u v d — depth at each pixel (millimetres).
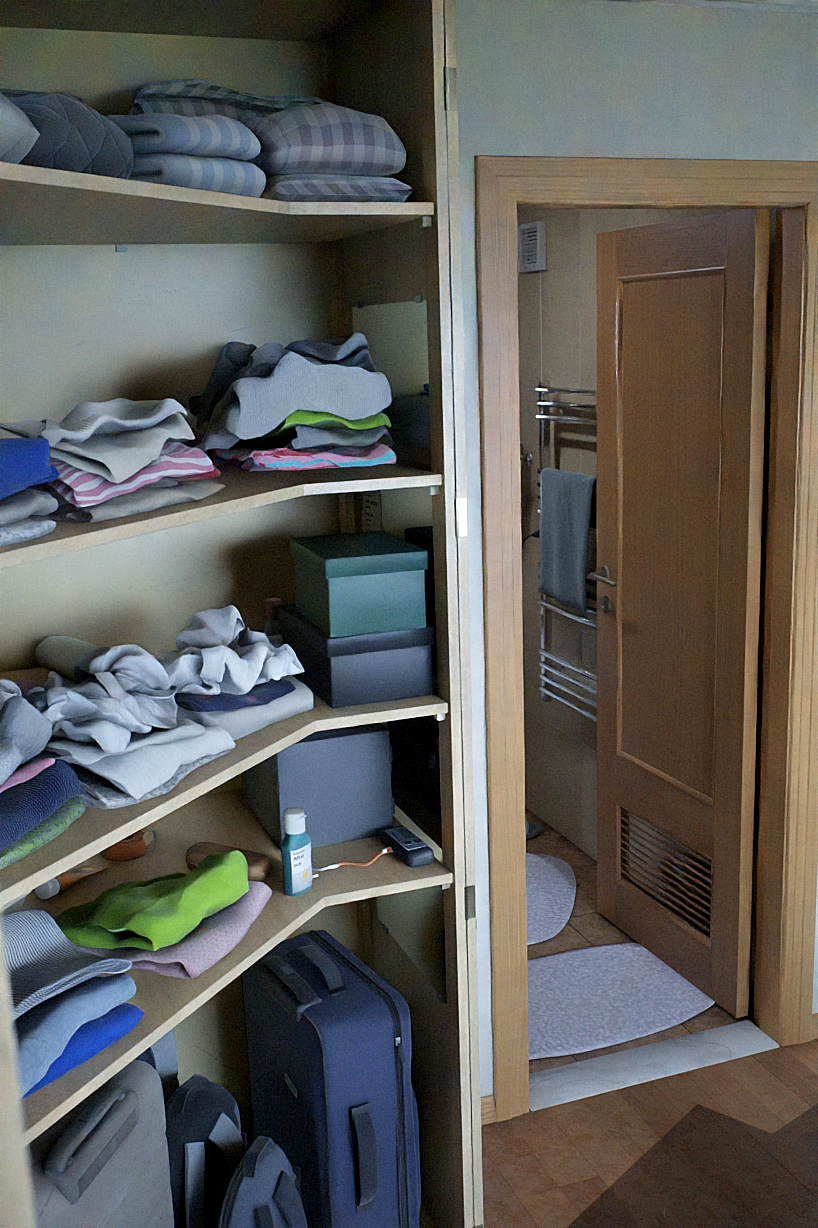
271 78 2363
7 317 2283
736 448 3116
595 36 2594
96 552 2417
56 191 1484
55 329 2315
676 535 3411
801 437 2942
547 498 4259
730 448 3138
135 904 1894
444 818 2181
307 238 2328
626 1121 2986
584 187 2632
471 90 2525
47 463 1521
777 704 3127
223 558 2504
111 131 1620
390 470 2099
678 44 2660
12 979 1683
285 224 2022
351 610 2065
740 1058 3226
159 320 2376
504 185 2571
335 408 1951
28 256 2276
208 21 2198
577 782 4515
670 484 3410
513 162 2565
